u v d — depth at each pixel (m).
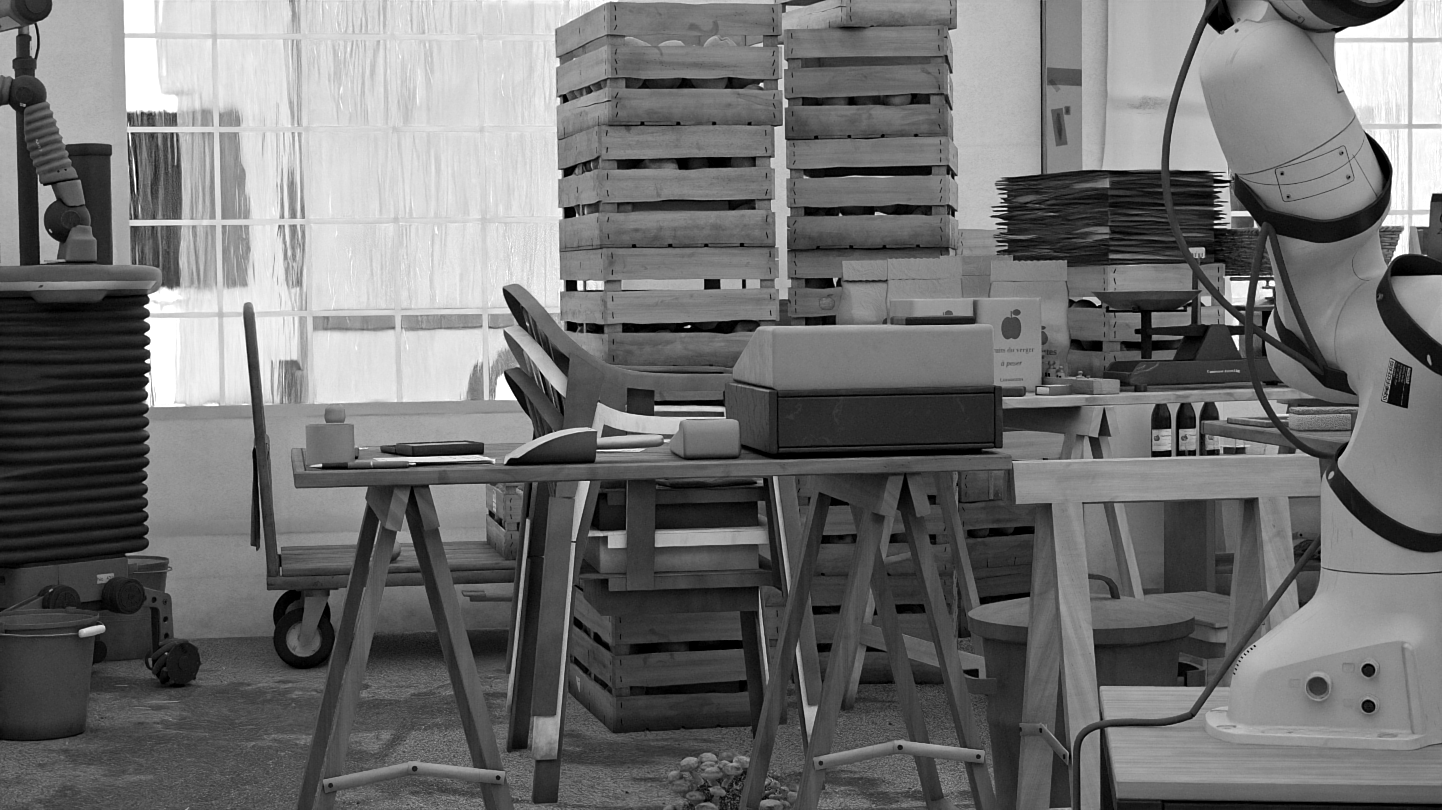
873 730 5.785
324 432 3.518
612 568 5.174
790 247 6.416
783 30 6.743
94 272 6.239
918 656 5.778
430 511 3.470
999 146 7.745
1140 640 4.009
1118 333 5.747
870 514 3.626
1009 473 3.743
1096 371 5.789
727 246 5.800
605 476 3.497
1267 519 3.760
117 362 6.451
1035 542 3.796
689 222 5.779
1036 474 3.717
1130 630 4.002
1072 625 3.682
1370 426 2.152
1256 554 3.847
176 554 7.400
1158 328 5.539
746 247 5.813
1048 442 7.404
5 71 7.257
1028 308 5.542
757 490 5.168
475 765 3.903
